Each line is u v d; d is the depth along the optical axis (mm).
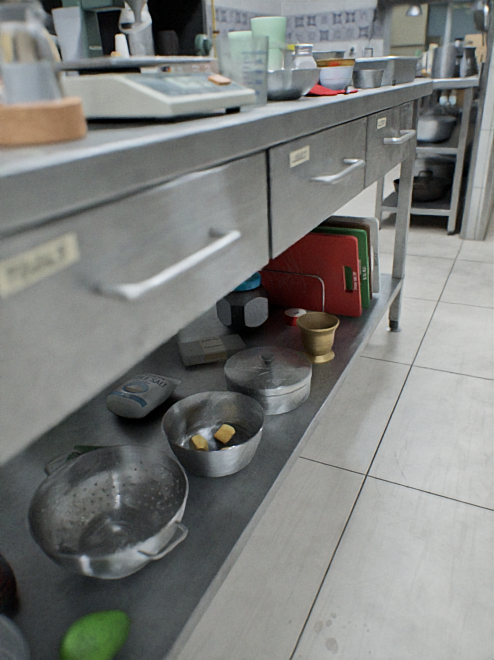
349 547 1131
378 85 1300
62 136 449
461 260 2740
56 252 384
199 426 1157
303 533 1171
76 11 794
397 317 2013
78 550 852
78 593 808
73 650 662
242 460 1015
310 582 1058
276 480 1014
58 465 1081
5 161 360
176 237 521
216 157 561
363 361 1845
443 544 1127
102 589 813
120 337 467
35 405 390
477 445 1413
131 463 954
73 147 419
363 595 1027
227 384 1254
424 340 1964
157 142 466
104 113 606
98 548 856
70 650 663
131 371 1415
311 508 1237
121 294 423
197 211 548
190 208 535
